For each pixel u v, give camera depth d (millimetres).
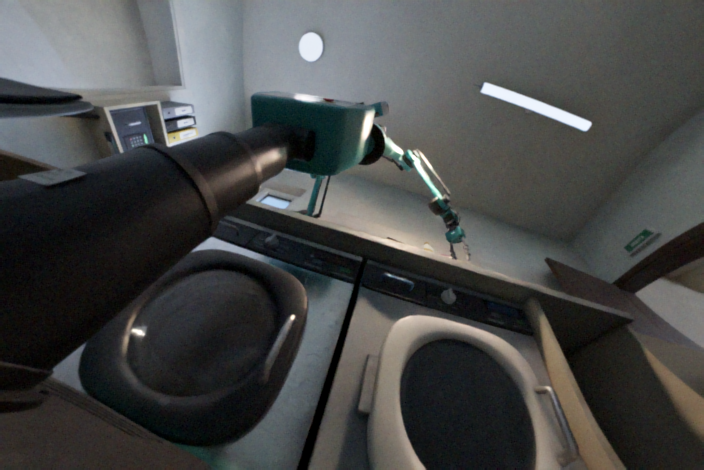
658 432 523
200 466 196
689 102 1597
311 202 1215
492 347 516
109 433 151
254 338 851
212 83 2069
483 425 446
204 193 269
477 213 2724
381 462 308
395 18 1837
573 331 750
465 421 448
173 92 1692
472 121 2198
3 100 539
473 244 2096
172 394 629
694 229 1446
